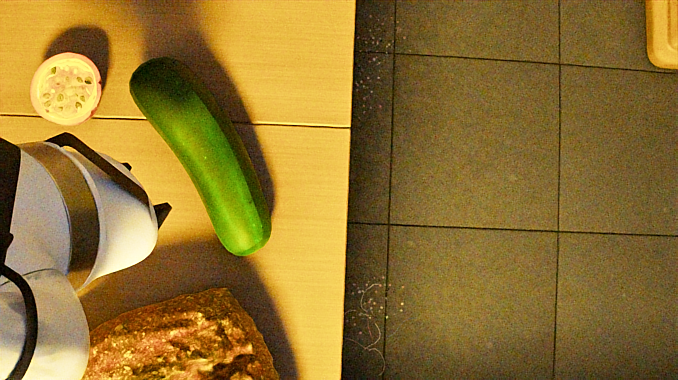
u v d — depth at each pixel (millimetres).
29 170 366
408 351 1455
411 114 1488
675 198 1495
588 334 1469
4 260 322
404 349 1455
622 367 1466
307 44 615
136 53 610
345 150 610
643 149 1499
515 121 1494
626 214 1489
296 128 610
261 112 610
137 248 427
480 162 1486
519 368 1459
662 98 1509
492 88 1497
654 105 1507
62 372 319
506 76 1500
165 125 565
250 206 566
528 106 1497
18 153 368
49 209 363
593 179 1491
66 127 604
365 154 1479
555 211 1484
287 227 604
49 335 304
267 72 613
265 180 606
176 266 599
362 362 1450
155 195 602
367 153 1479
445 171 1482
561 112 1499
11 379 274
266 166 607
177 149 569
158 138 606
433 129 1487
